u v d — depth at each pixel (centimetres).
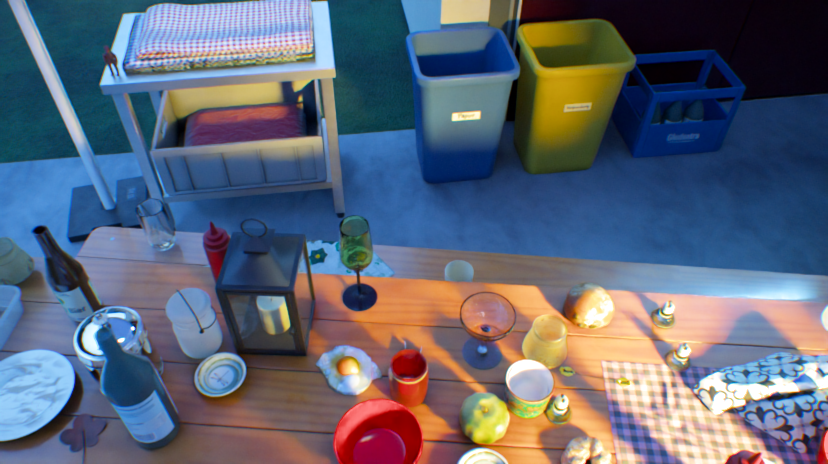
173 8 226.7
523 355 129.3
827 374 117.6
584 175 282.9
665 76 303.7
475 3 264.0
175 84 207.4
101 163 288.6
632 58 246.1
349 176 282.5
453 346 130.7
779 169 285.6
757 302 138.4
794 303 138.2
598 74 243.7
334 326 134.1
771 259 249.3
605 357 128.9
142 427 109.5
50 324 134.5
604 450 112.8
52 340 131.8
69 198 273.0
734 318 135.5
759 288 179.4
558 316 135.9
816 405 116.0
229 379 124.6
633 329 133.6
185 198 246.5
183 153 230.8
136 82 205.1
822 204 270.3
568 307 133.6
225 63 210.4
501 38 257.2
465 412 114.8
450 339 131.9
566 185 278.5
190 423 119.5
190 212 267.2
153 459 114.5
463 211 267.5
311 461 114.2
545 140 268.3
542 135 266.0
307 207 269.2
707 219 264.2
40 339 131.9
